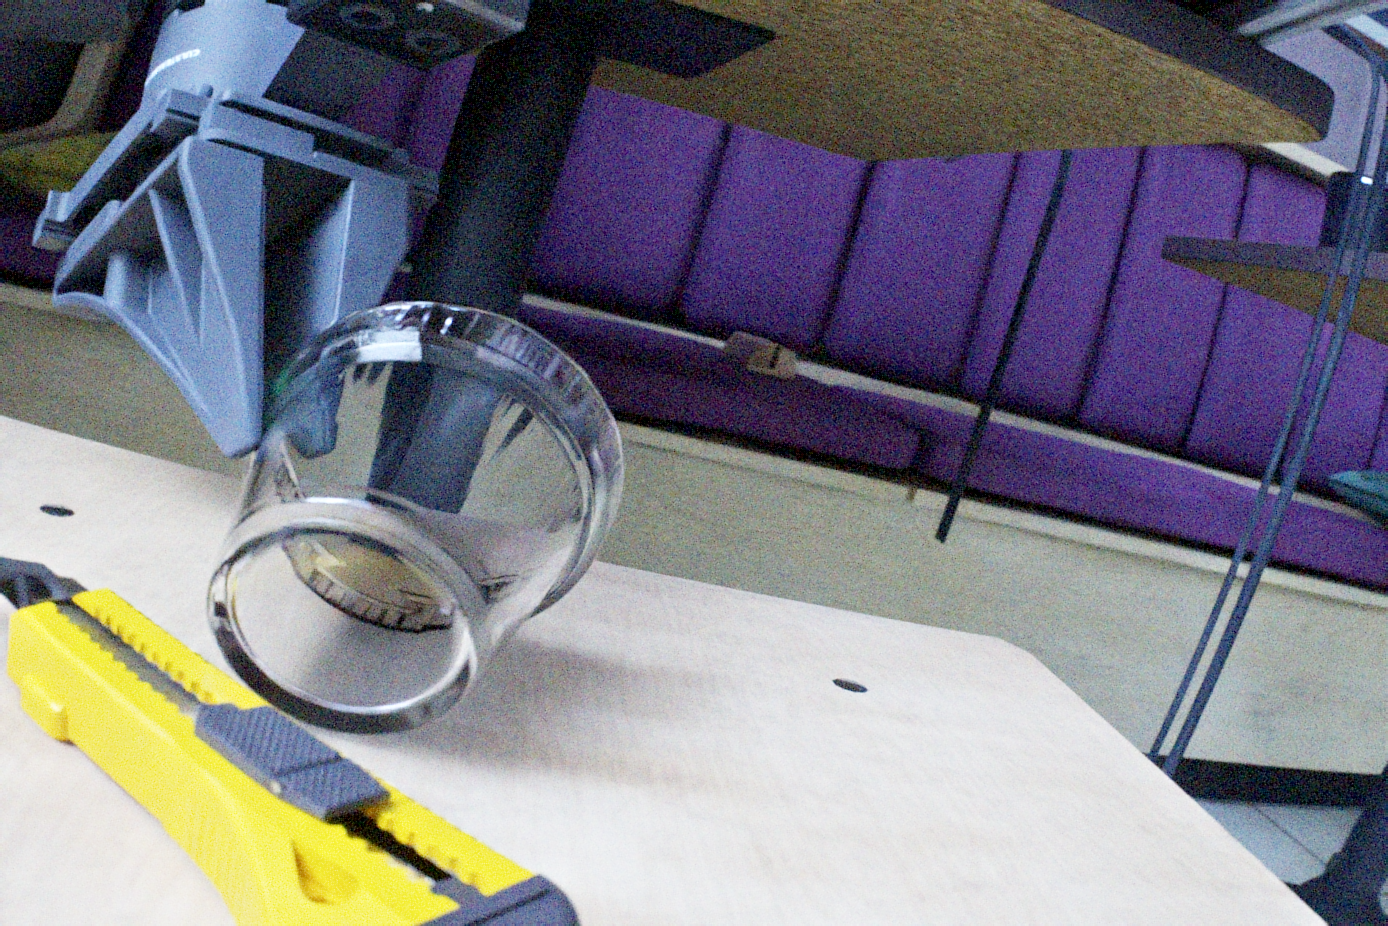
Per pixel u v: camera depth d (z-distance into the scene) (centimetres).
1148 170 169.5
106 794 16.6
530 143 71.5
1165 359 171.0
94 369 106.0
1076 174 164.2
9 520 26.5
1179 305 170.6
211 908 14.7
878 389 162.6
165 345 27.5
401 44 26.3
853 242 162.6
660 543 120.5
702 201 155.6
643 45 76.8
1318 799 155.5
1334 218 102.4
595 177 149.8
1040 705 34.4
